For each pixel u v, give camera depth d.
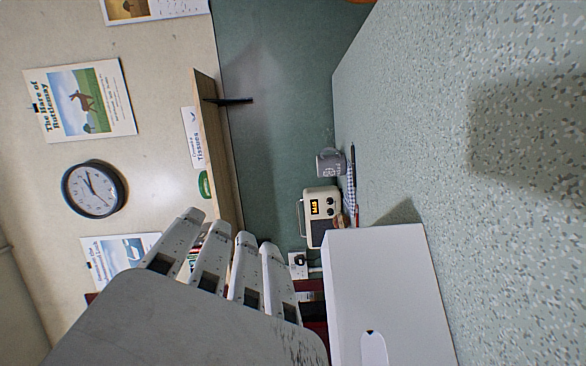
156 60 0.956
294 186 1.068
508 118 0.160
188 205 1.105
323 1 0.890
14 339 1.172
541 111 0.138
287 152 1.031
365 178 0.554
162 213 1.118
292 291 0.126
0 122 1.035
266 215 1.106
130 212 1.122
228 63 0.951
